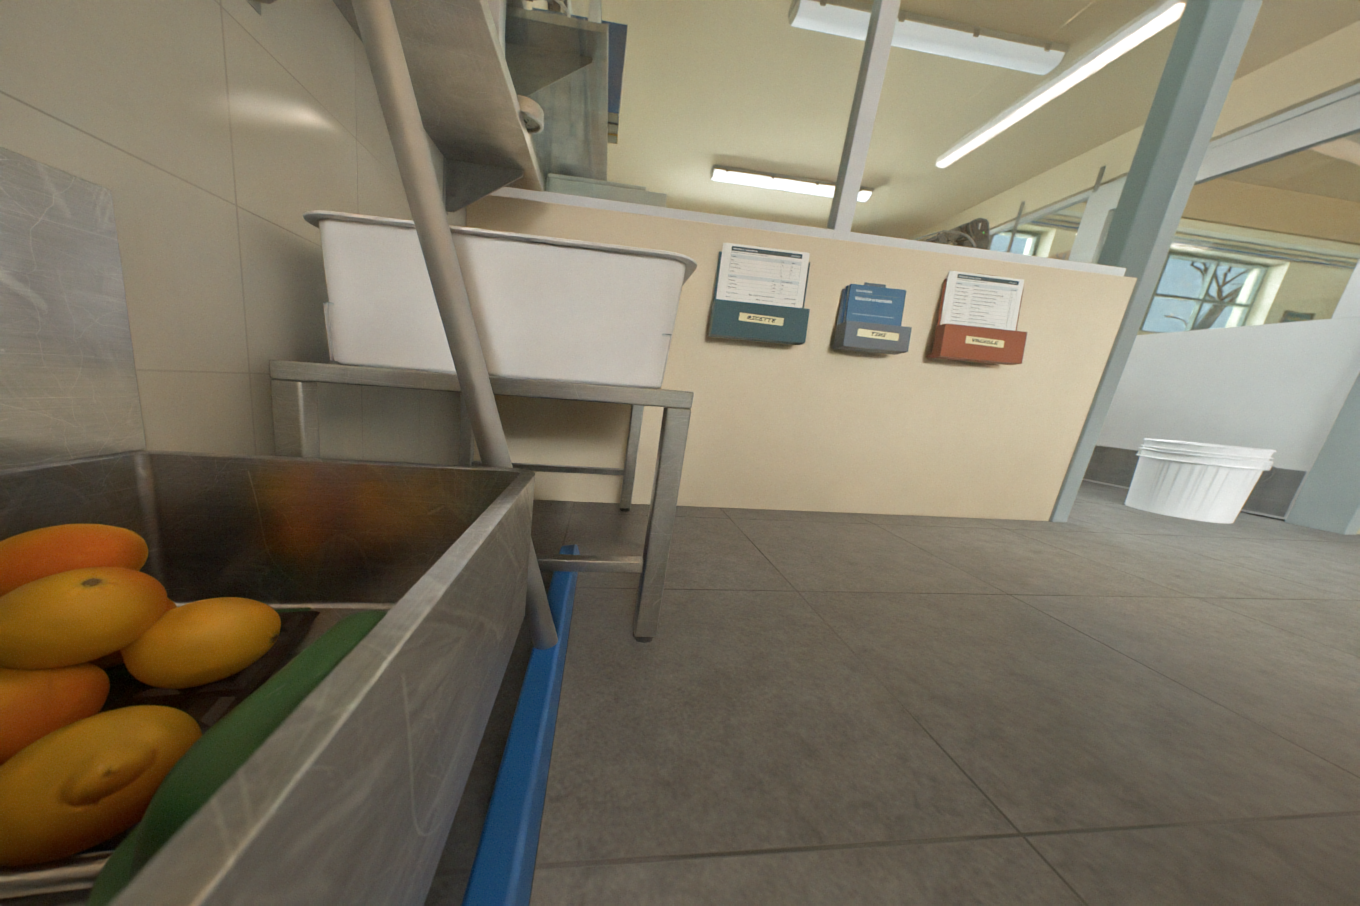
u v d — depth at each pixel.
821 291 1.098
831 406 1.176
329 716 0.095
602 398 0.462
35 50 0.252
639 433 1.055
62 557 0.239
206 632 0.240
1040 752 0.415
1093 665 0.570
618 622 0.586
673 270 0.471
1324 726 0.485
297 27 0.440
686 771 0.365
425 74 0.594
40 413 0.268
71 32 0.267
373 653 0.117
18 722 0.195
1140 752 0.425
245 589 0.357
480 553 0.200
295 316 0.480
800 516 1.184
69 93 0.269
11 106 0.244
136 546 0.268
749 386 1.137
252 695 0.183
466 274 0.447
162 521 0.336
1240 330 1.791
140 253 0.318
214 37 0.356
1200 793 0.383
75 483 0.283
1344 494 1.492
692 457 1.166
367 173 0.584
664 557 0.516
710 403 1.136
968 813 0.347
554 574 0.595
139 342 0.324
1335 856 0.334
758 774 0.367
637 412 1.042
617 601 0.642
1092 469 2.255
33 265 0.257
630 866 0.290
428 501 0.356
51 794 0.159
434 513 0.359
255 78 0.398
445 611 0.158
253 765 0.082
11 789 0.158
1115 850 0.326
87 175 0.282
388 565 0.365
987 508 1.311
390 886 0.133
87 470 0.289
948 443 1.243
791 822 0.328
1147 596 0.815
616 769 0.362
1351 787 0.402
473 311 0.458
